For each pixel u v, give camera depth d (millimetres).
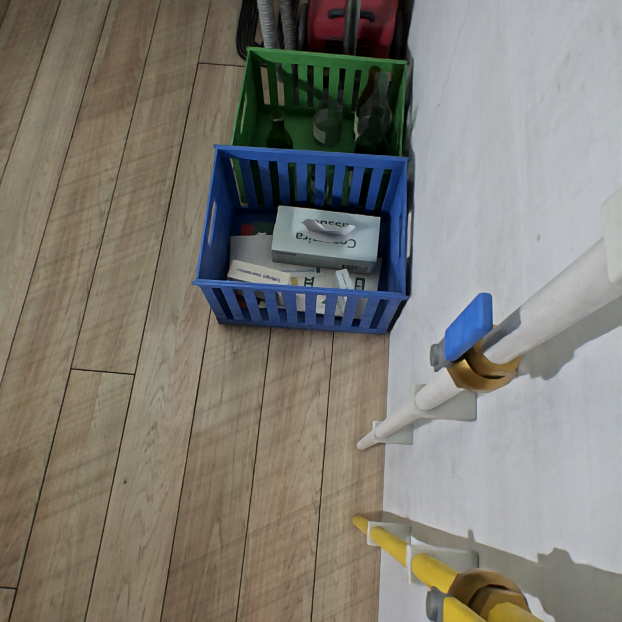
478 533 471
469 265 577
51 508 1055
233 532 1045
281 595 1009
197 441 1102
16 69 1416
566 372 331
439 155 797
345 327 1141
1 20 1472
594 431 293
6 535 1037
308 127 1348
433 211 805
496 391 456
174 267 1232
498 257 482
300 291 928
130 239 1253
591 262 194
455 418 504
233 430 1110
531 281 400
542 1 428
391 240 1137
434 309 737
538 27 432
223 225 1131
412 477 789
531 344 267
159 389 1137
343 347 1173
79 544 1034
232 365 1156
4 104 1378
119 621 991
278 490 1072
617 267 172
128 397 1131
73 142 1342
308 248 1134
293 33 1376
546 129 397
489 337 302
